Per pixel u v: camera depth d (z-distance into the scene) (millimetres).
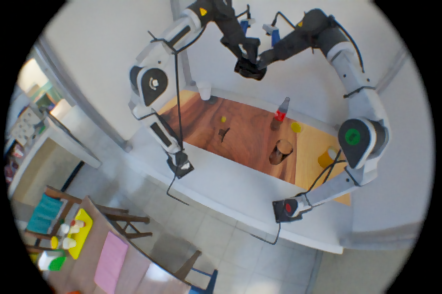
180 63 783
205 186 504
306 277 773
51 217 391
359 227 329
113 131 505
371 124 109
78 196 1182
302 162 551
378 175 324
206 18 188
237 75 755
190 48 705
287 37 217
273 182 507
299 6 308
